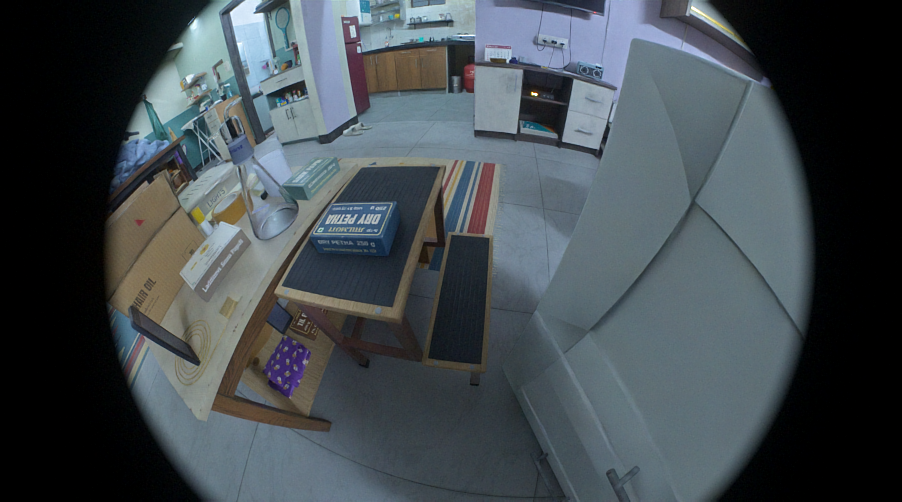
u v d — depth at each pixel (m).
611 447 0.221
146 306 0.188
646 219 0.146
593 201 0.199
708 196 0.090
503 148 1.627
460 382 0.641
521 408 0.581
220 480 0.283
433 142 1.706
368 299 0.304
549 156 1.569
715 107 0.063
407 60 2.614
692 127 0.084
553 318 0.326
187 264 0.274
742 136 0.055
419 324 0.766
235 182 0.628
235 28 1.389
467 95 2.916
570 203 1.194
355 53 1.881
